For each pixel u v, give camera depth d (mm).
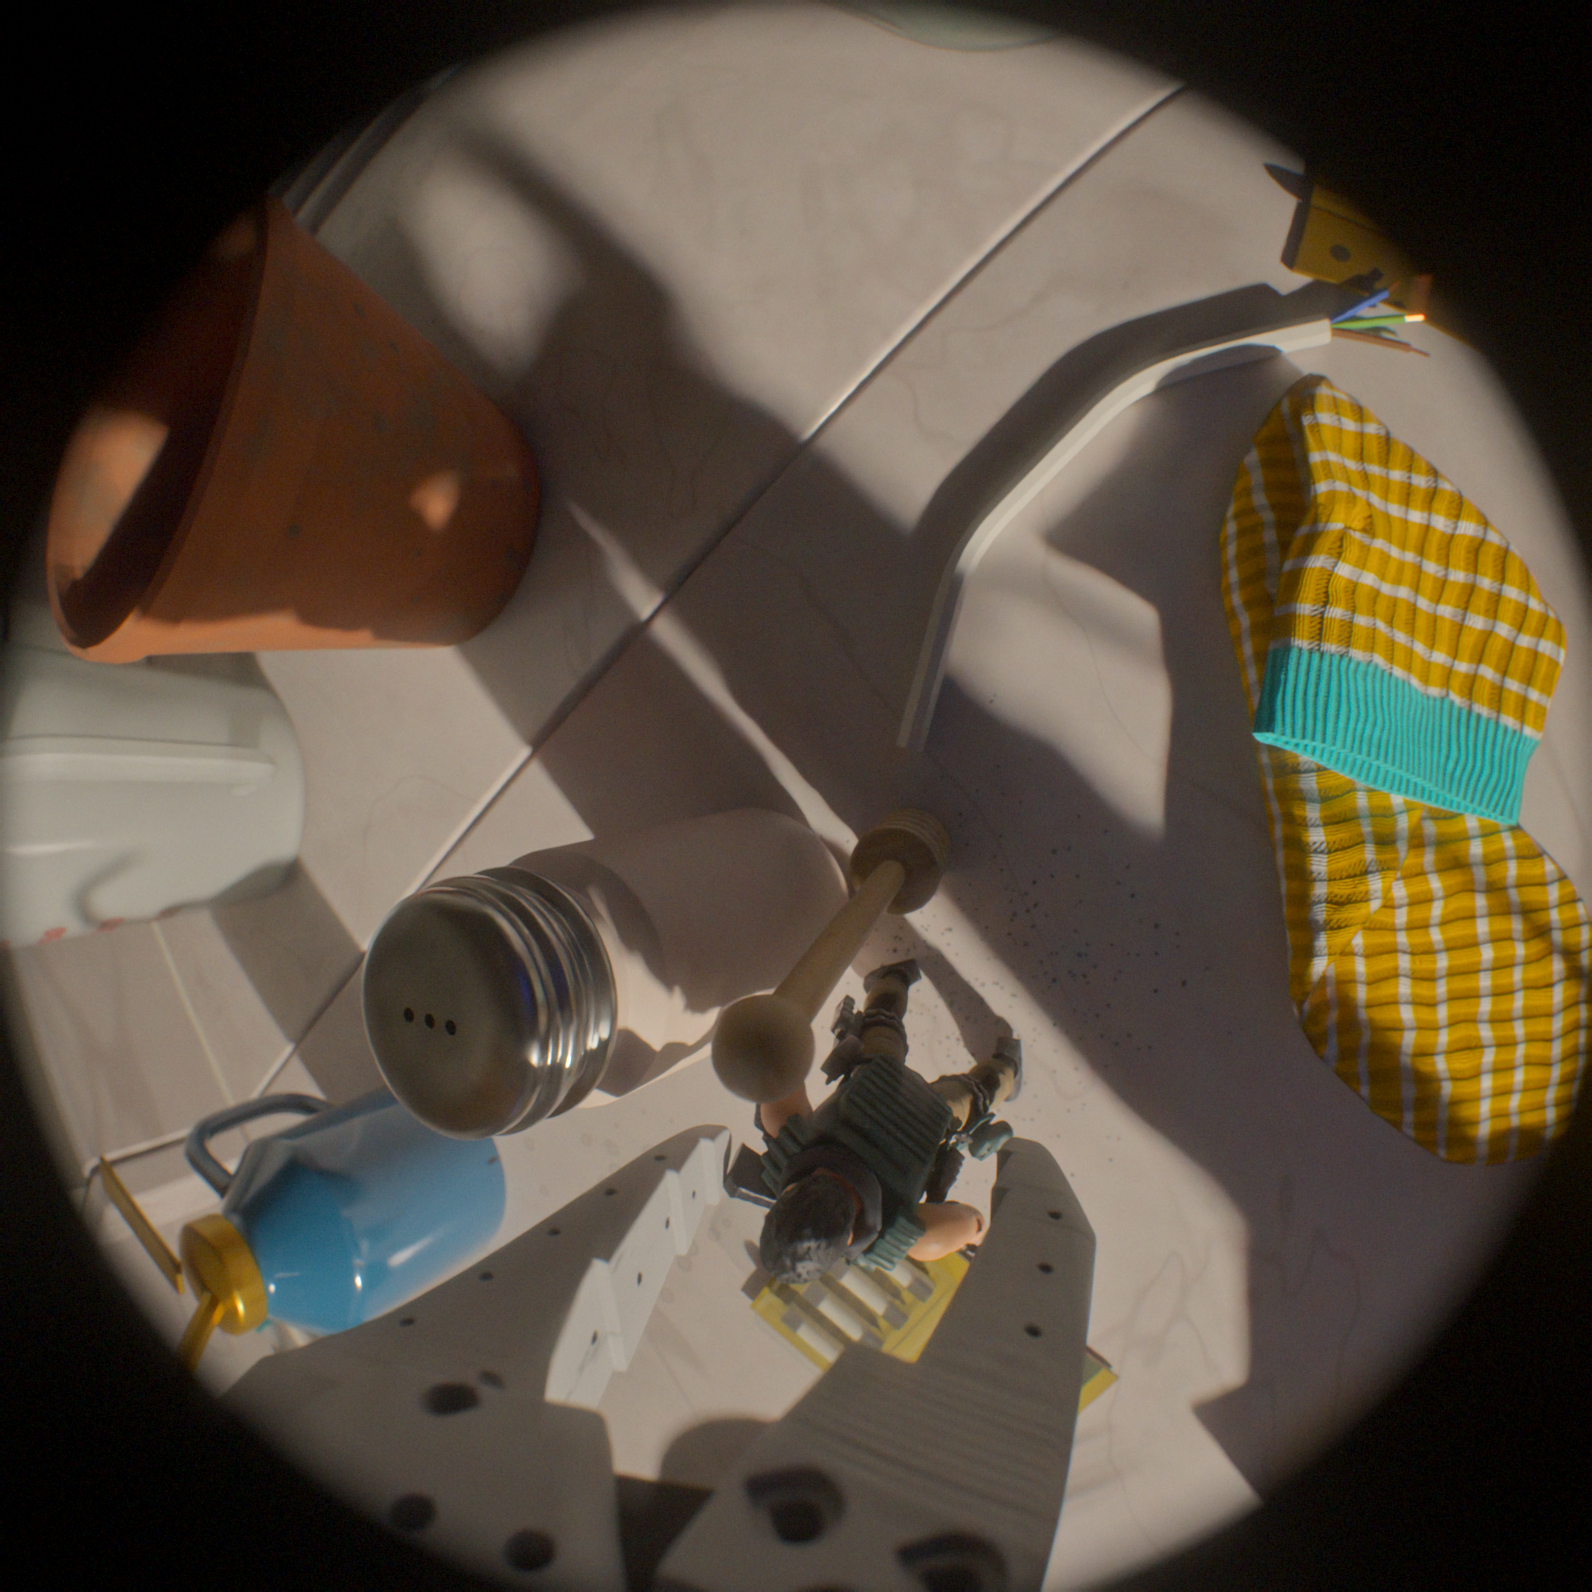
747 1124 203
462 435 185
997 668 174
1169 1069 161
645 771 213
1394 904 139
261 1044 296
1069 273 163
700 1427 213
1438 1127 135
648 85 209
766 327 194
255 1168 191
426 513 179
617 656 219
